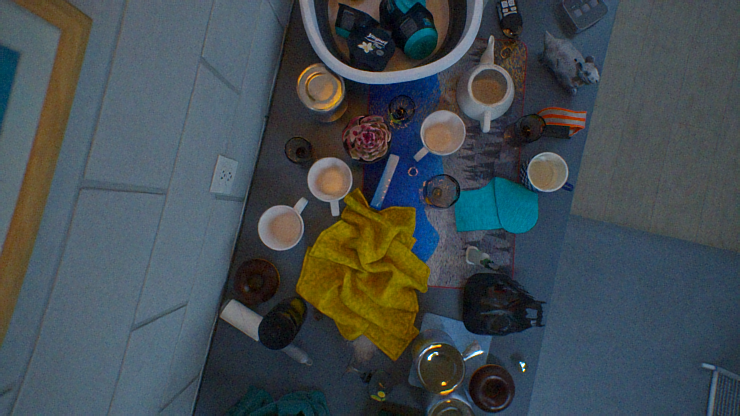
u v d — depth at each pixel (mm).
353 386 1100
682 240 1909
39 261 467
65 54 418
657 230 1911
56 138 424
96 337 604
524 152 1119
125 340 683
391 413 1079
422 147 1117
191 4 644
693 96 1929
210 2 699
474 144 1117
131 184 597
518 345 1103
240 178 1030
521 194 1086
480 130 1118
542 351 1894
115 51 508
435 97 1121
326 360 1102
